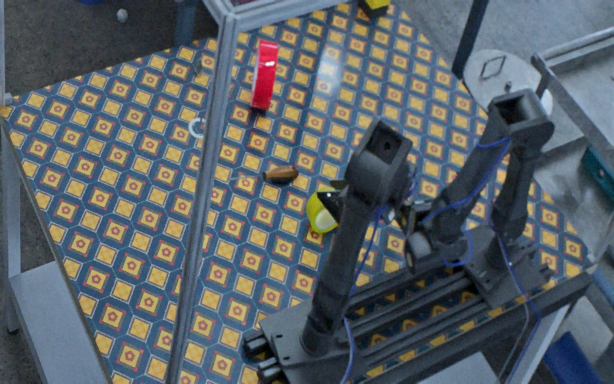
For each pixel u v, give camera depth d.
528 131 1.774
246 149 2.333
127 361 1.967
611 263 2.552
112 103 2.409
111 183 2.251
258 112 2.412
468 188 1.882
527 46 3.873
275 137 2.362
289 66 2.521
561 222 2.240
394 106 2.450
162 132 2.356
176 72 2.486
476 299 2.052
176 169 2.285
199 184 1.333
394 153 1.712
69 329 2.659
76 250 2.130
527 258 2.119
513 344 2.981
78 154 2.301
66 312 2.692
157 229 2.174
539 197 2.285
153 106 2.408
